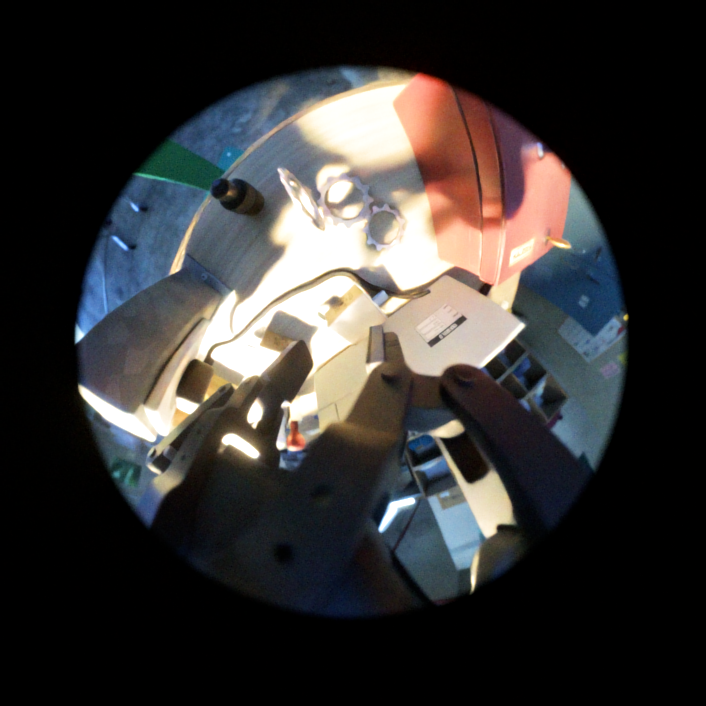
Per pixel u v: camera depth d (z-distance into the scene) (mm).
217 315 111
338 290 141
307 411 318
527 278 521
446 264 146
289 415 208
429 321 136
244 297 115
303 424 380
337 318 131
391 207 93
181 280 62
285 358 69
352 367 171
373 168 66
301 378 80
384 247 120
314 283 124
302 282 125
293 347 78
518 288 889
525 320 912
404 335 148
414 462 1112
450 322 120
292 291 123
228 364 161
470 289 119
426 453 1275
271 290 120
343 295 143
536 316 789
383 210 95
